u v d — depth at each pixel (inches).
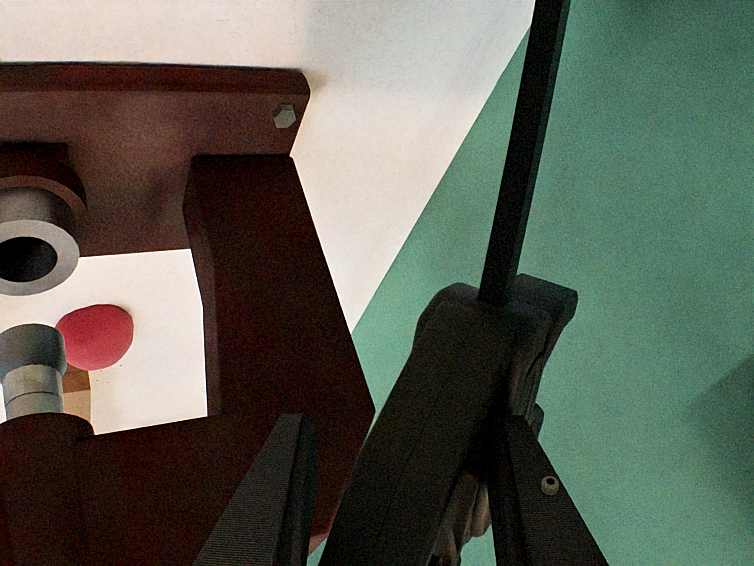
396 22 16.63
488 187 20.91
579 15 16.87
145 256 20.28
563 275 18.27
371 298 28.32
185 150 16.22
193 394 29.07
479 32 17.96
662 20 14.56
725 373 13.85
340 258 24.68
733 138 13.25
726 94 13.28
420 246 24.66
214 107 15.48
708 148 13.84
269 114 16.36
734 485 13.70
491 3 17.23
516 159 4.41
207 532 11.71
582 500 18.07
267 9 14.87
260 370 13.96
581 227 17.53
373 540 3.68
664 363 15.37
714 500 14.19
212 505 12.02
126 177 16.13
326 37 16.20
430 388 4.08
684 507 14.96
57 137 14.25
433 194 23.66
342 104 18.32
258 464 3.90
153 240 18.46
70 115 13.93
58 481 10.89
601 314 17.11
